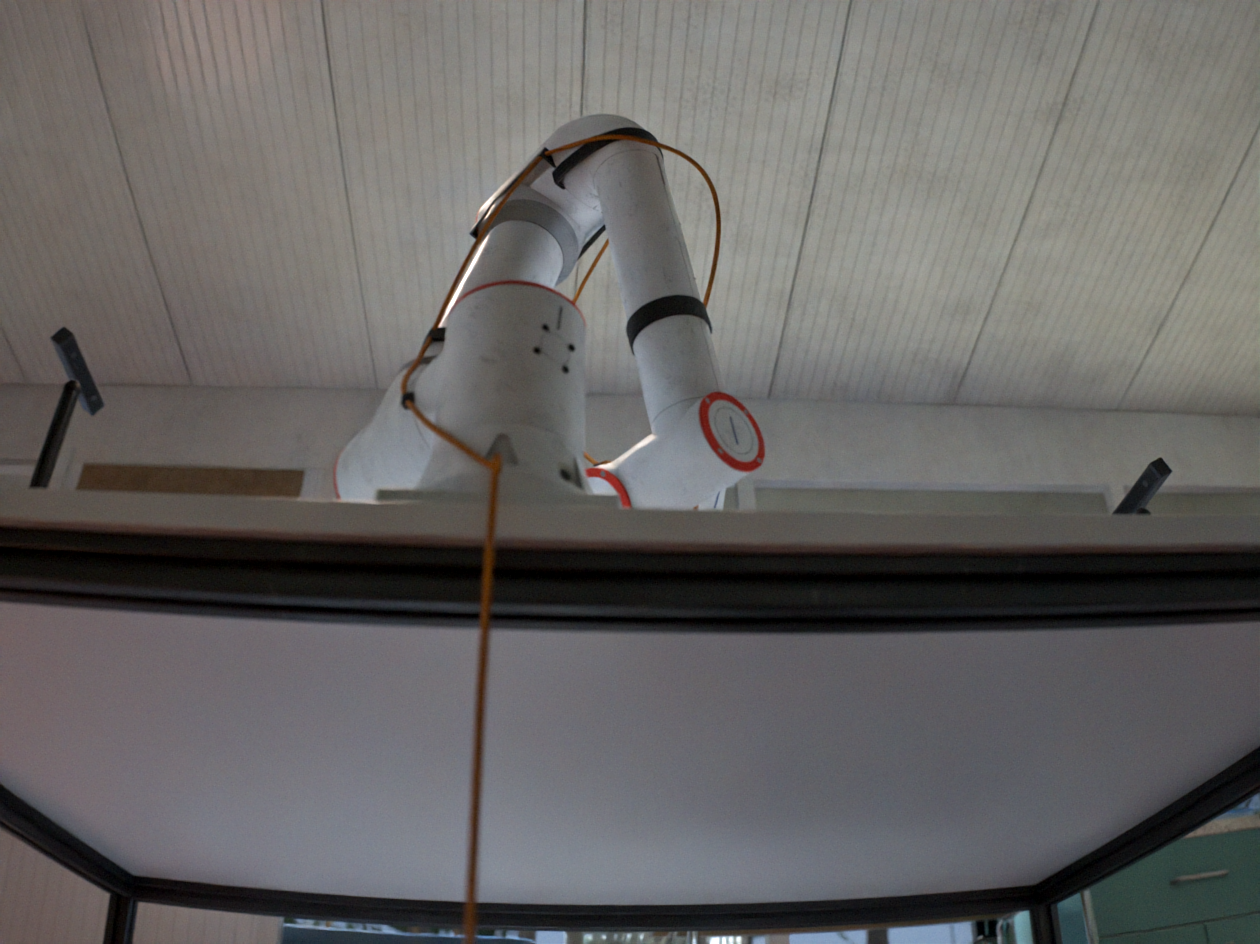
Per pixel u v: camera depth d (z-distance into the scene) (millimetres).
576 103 2482
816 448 3182
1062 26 2299
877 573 665
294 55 2347
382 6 2262
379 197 2677
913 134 2551
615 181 1070
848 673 836
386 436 864
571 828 1216
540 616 660
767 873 1449
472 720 911
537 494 686
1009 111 2490
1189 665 863
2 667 845
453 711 894
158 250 2777
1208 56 2334
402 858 1362
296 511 652
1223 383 3257
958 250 2839
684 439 923
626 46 2367
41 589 630
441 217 2734
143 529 642
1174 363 3183
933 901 1648
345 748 981
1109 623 685
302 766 1032
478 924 1591
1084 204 2709
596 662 807
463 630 759
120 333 3011
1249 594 668
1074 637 796
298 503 656
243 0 2225
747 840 1280
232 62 2348
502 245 1094
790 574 663
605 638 771
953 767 1060
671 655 798
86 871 1402
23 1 2163
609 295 2960
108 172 2566
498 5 2275
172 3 2214
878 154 2599
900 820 1231
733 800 1126
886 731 955
